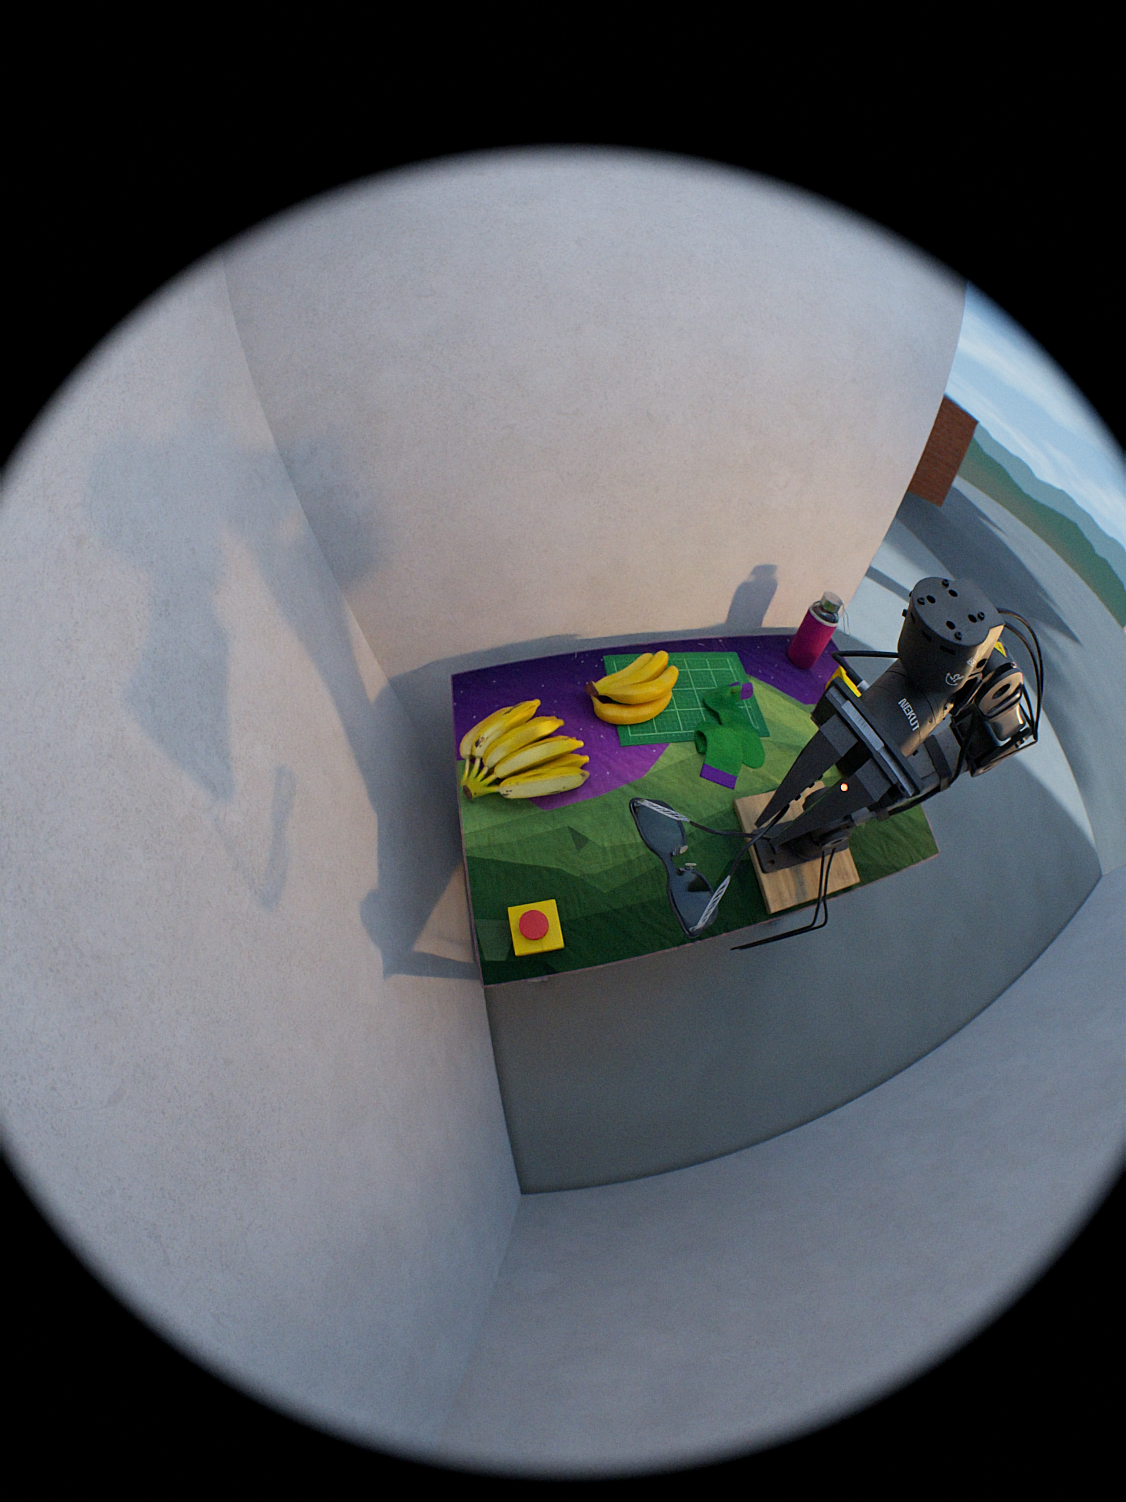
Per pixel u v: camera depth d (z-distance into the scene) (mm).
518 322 260
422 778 1067
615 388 373
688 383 360
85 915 130
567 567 684
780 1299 301
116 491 104
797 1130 1057
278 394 251
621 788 698
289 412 287
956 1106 640
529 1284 519
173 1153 124
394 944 698
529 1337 322
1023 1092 436
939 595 165
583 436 447
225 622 311
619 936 603
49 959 87
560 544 635
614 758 721
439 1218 476
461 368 314
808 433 414
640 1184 1005
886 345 187
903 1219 351
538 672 802
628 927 608
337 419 331
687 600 792
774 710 761
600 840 663
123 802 183
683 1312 353
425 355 282
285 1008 348
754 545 659
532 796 634
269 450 314
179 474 174
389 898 720
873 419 347
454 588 682
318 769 525
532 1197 1004
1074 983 648
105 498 95
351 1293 187
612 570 703
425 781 1092
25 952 67
